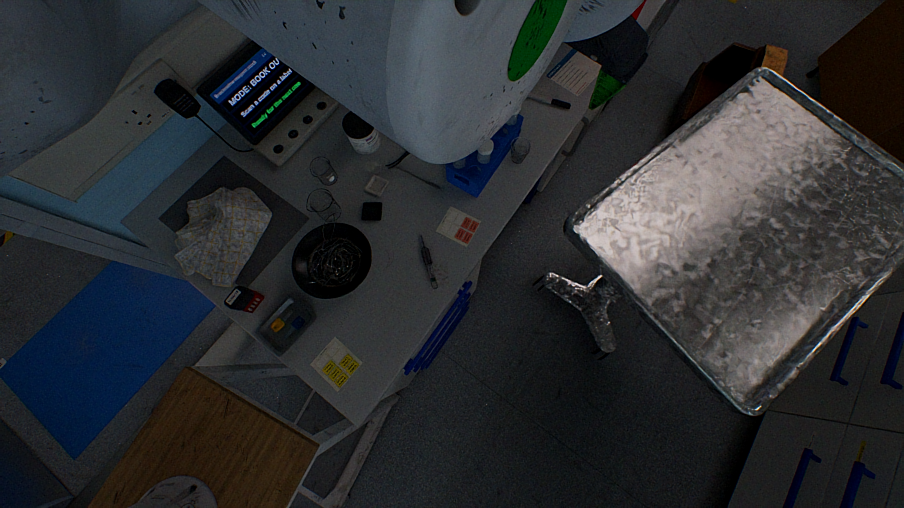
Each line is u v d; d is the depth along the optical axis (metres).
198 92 0.718
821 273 0.724
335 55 0.084
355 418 0.679
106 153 0.677
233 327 1.623
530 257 1.706
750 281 0.721
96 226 0.787
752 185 0.790
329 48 0.083
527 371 1.541
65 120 0.111
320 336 0.729
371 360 0.712
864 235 0.748
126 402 1.530
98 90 0.117
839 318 0.681
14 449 1.432
